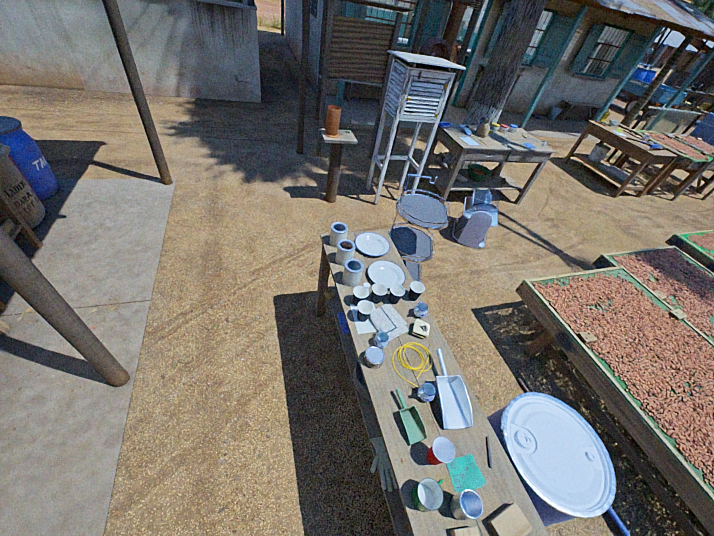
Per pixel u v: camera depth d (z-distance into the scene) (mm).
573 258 3577
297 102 5729
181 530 1424
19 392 1701
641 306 2363
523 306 2869
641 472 1840
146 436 1662
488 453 1150
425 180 4347
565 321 2123
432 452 1048
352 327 1457
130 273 2392
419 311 1527
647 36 7345
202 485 1555
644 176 6075
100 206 2869
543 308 2230
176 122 4346
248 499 1544
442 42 3691
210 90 5072
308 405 1920
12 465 1479
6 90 4201
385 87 3892
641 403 1764
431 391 1274
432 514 994
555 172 5404
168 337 2081
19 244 2409
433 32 5903
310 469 1682
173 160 3637
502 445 1263
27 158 2571
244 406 1854
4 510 1366
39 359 1840
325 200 3569
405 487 1035
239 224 3021
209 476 1586
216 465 1624
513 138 3817
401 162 4633
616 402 1813
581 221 4261
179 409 1783
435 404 1258
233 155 3952
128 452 1599
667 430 1662
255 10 4503
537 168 3917
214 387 1902
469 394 1314
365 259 1813
